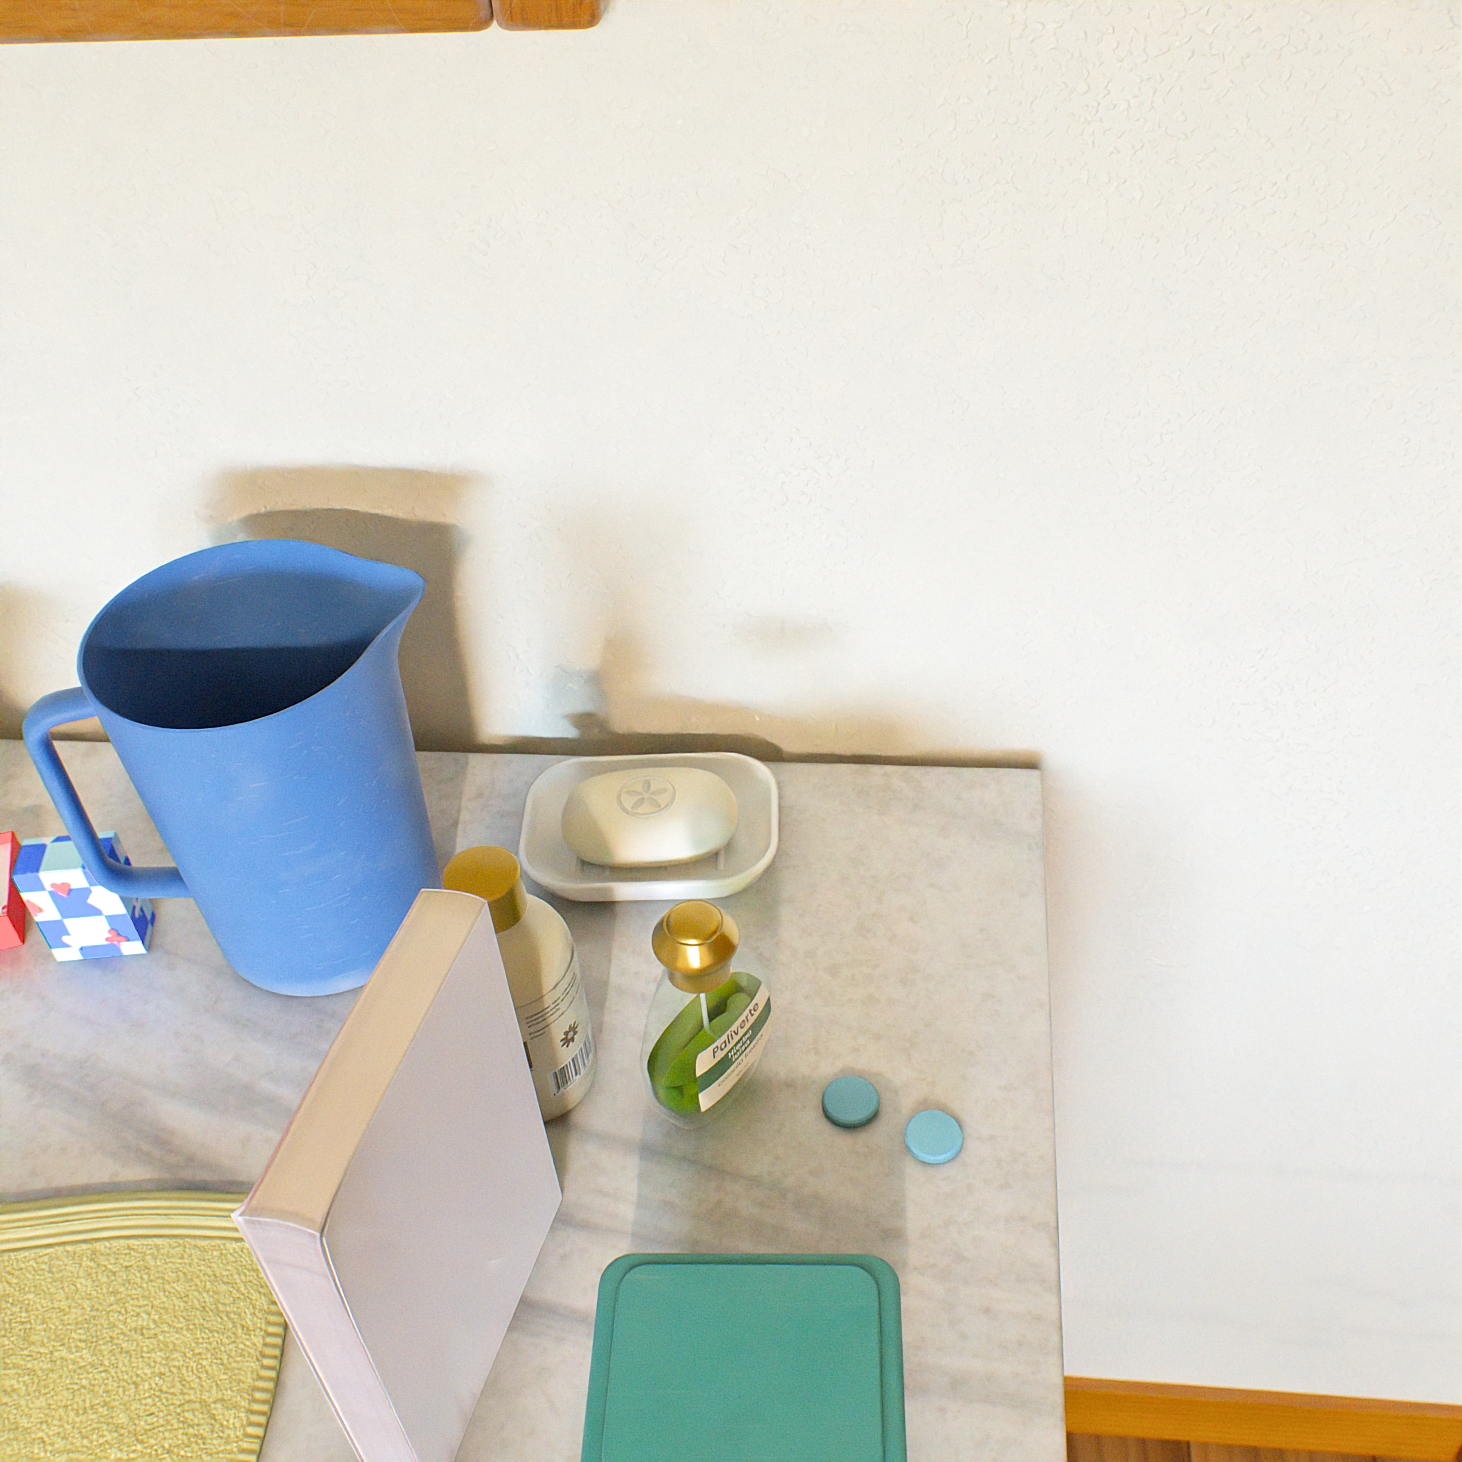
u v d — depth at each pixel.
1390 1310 1.212
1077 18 0.607
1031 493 0.752
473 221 0.689
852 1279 0.572
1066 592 0.789
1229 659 0.807
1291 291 0.671
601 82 0.643
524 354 0.731
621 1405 0.545
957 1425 0.607
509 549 0.808
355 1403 0.557
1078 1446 1.368
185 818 0.685
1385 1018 0.982
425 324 0.726
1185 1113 1.070
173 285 0.726
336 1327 0.517
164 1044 0.758
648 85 0.641
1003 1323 0.634
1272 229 0.654
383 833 0.725
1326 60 0.607
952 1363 0.624
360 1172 0.494
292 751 0.661
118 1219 0.687
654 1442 0.535
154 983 0.785
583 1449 0.538
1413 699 0.811
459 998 0.548
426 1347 0.567
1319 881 0.907
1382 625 0.782
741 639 0.832
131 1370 0.639
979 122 0.637
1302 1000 0.979
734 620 0.824
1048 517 0.761
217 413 0.771
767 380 0.727
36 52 0.659
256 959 0.755
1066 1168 1.129
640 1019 0.750
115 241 0.714
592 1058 0.714
